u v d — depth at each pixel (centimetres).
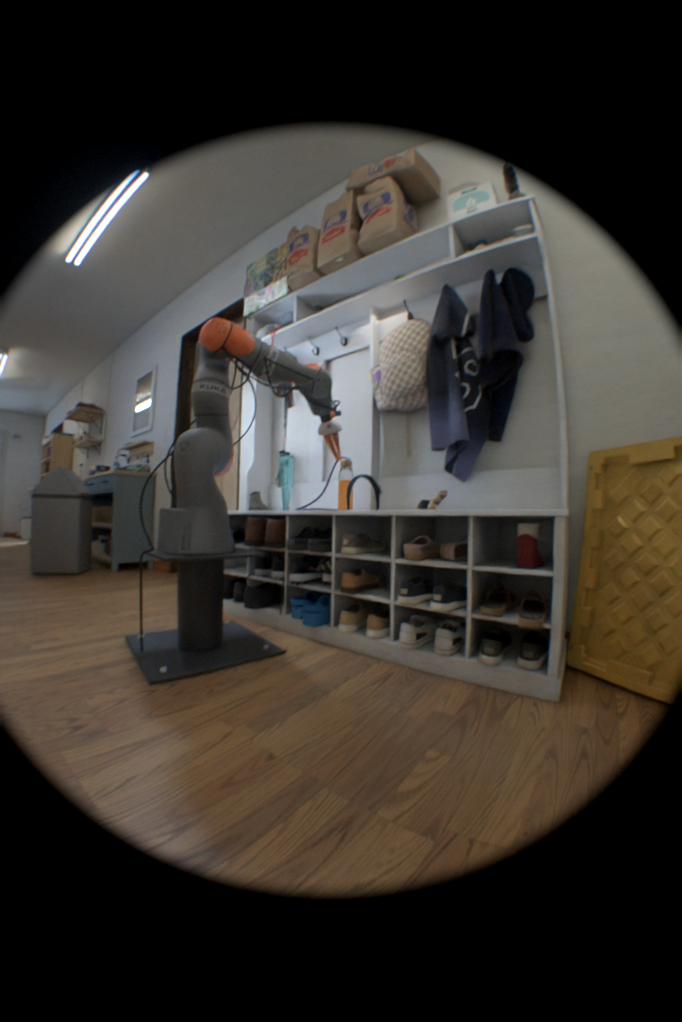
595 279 106.4
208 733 69.0
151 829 41.5
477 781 54.8
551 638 83.7
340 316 163.2
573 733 66.2
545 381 118.6
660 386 95.7
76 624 133.6
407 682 96.1
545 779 53.0
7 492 592.7
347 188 144.7
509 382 118.6
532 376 121.4
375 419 155.7
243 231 220.9
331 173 173.9
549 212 113.9
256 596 149.6
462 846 40.5
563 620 92.5
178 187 177.0
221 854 38.9
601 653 92.9
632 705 73.4
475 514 95.9
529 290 116.2
